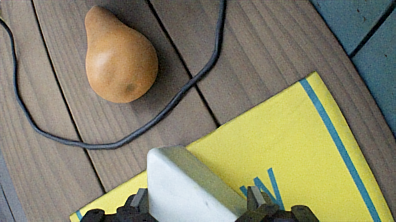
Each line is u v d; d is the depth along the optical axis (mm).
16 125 341
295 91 258
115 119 303
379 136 239
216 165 271
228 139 270
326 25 258
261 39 272
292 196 251
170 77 292
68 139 317
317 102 252
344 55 252
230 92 276
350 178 239
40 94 333
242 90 273
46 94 330
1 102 352
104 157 303
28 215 327
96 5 305
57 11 338
